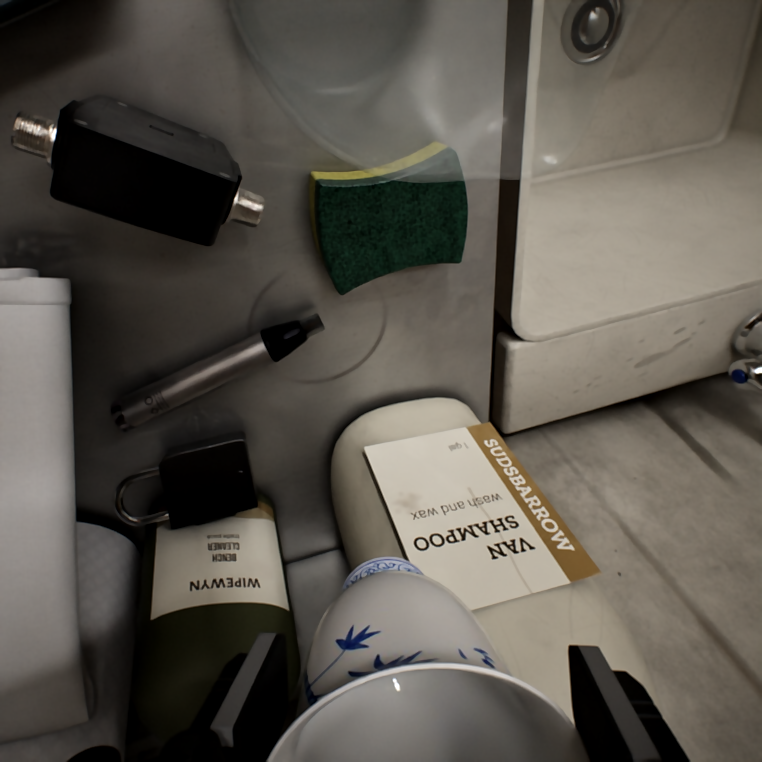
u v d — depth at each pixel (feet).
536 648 0.777
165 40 0.804
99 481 1.198
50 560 0.812
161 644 0.955
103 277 0.964
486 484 1.046
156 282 0.994
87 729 0.931
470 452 1.123
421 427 1.199
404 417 1.231
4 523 0.797
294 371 1.179
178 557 1.105
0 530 0.797
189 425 1.182
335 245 0.949
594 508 1.650
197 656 0.936
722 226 1.886
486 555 0.909
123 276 0.972
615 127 2.363
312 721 0.487
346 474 1.201
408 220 0.960
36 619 0.810
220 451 1.140
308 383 1.206
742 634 1.299
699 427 1.876
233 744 0.355
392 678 0.569
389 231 0.962
